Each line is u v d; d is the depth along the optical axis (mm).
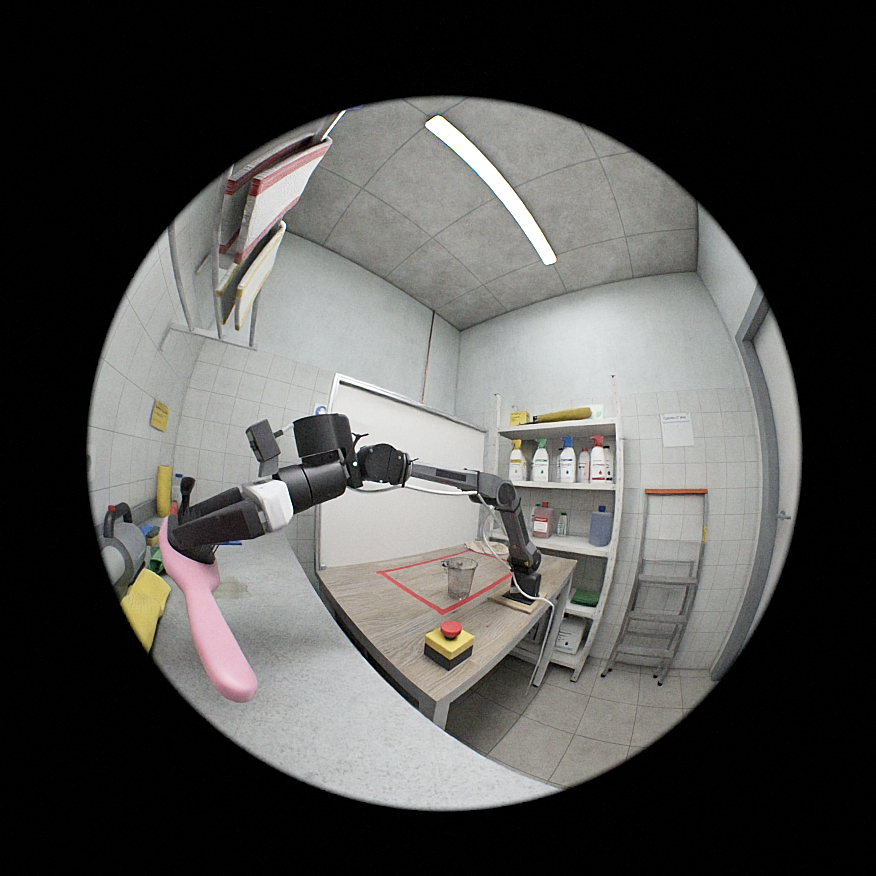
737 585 400
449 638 326
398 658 308
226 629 67
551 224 852
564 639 940
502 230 989
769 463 339
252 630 206
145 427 321
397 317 1642
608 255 928
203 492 712
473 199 781
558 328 1491
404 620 444
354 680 186
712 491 676
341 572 651
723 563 525
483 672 320
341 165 479
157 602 104
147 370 268
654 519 920
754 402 440
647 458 1004
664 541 847
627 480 1078
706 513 663
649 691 435
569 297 1423
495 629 424
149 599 93
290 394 1086
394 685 798
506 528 553
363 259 1279
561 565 843
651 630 728
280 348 1014
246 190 65
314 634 258
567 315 1438
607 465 1094
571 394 1396
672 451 893
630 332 1093
